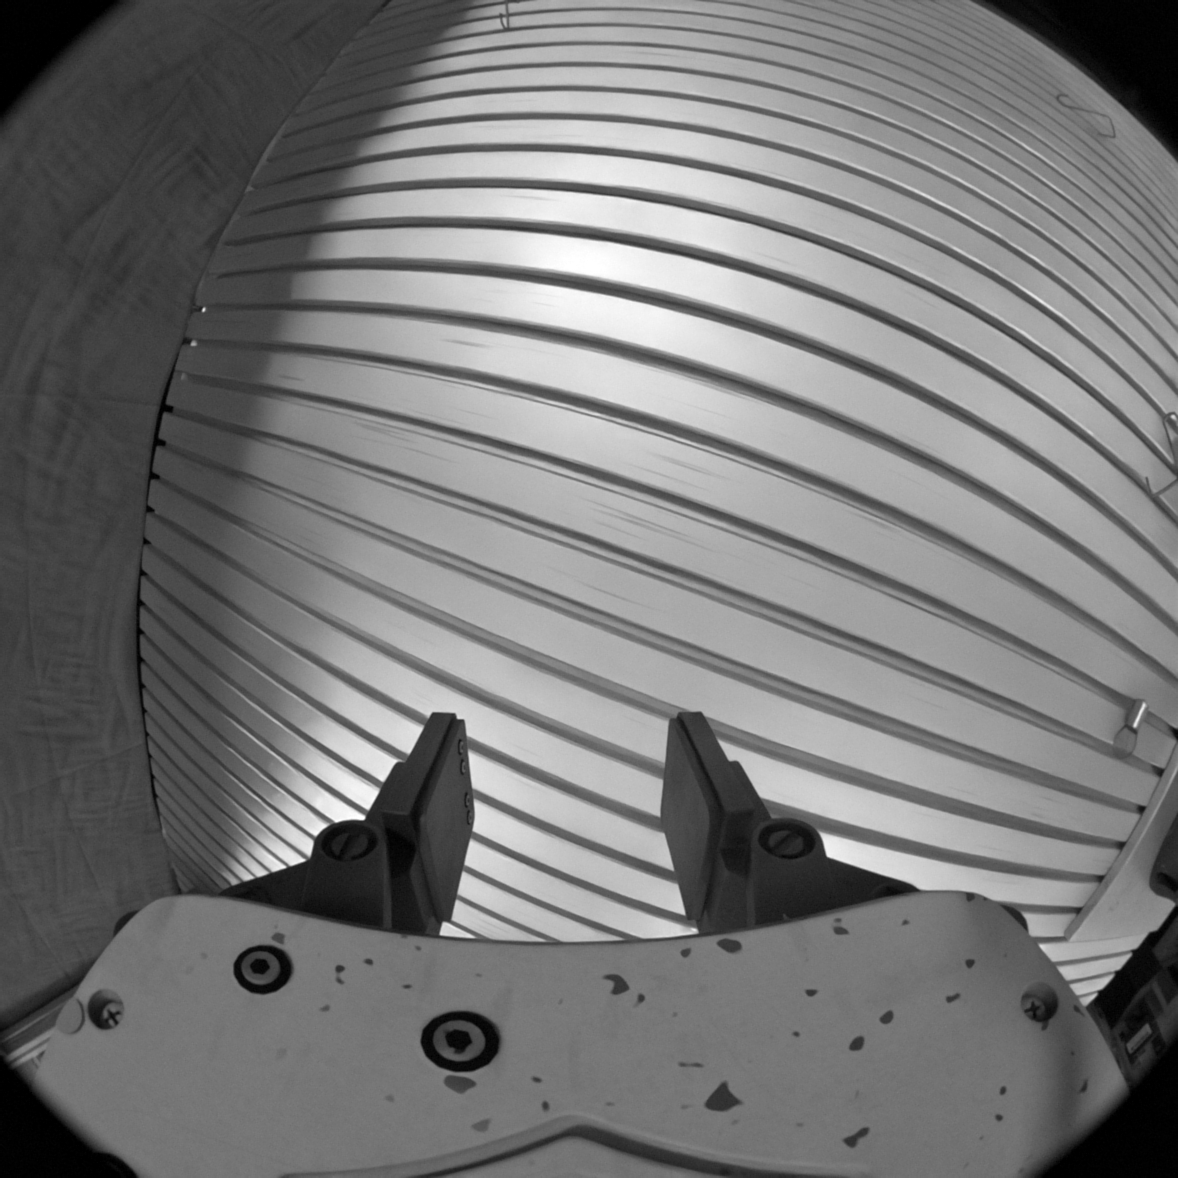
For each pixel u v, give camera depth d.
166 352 0.336
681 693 0.268
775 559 0.247
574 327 0.257
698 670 0.264
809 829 0.068
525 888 0.311
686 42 0.202
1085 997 0.178
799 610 0.247
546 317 0.260
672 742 0.105
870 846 0.249
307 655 0.341
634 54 0.214
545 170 0.247
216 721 0.380
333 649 0.325
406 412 0.289
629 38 0.211
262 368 0.318
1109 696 0.200
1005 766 0.230
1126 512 0.177
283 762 0.358
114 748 0.389
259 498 0.329
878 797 0.245
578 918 0.311
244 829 0.403
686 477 0.254
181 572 0.375
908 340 0.212
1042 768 0.211
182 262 0.301
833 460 0.233
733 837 0.073
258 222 0.310
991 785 0.224
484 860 0.316
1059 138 0.121
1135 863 0.164
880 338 0.216
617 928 0.298
